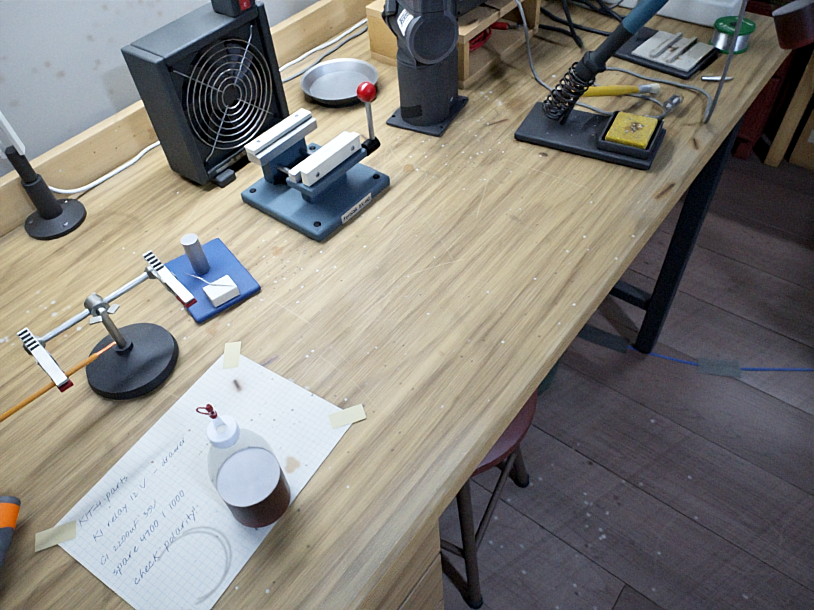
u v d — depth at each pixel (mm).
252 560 455
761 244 1733
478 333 580
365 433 519
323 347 582
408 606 613
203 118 700
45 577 457
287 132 701
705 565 1186
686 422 1387
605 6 966
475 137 788
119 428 538
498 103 836
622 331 1566
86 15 713
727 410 1400
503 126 800
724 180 1924
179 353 588
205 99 691
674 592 1158
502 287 616
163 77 636
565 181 719
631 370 1487
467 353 566
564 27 966
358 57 946
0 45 658
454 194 716
